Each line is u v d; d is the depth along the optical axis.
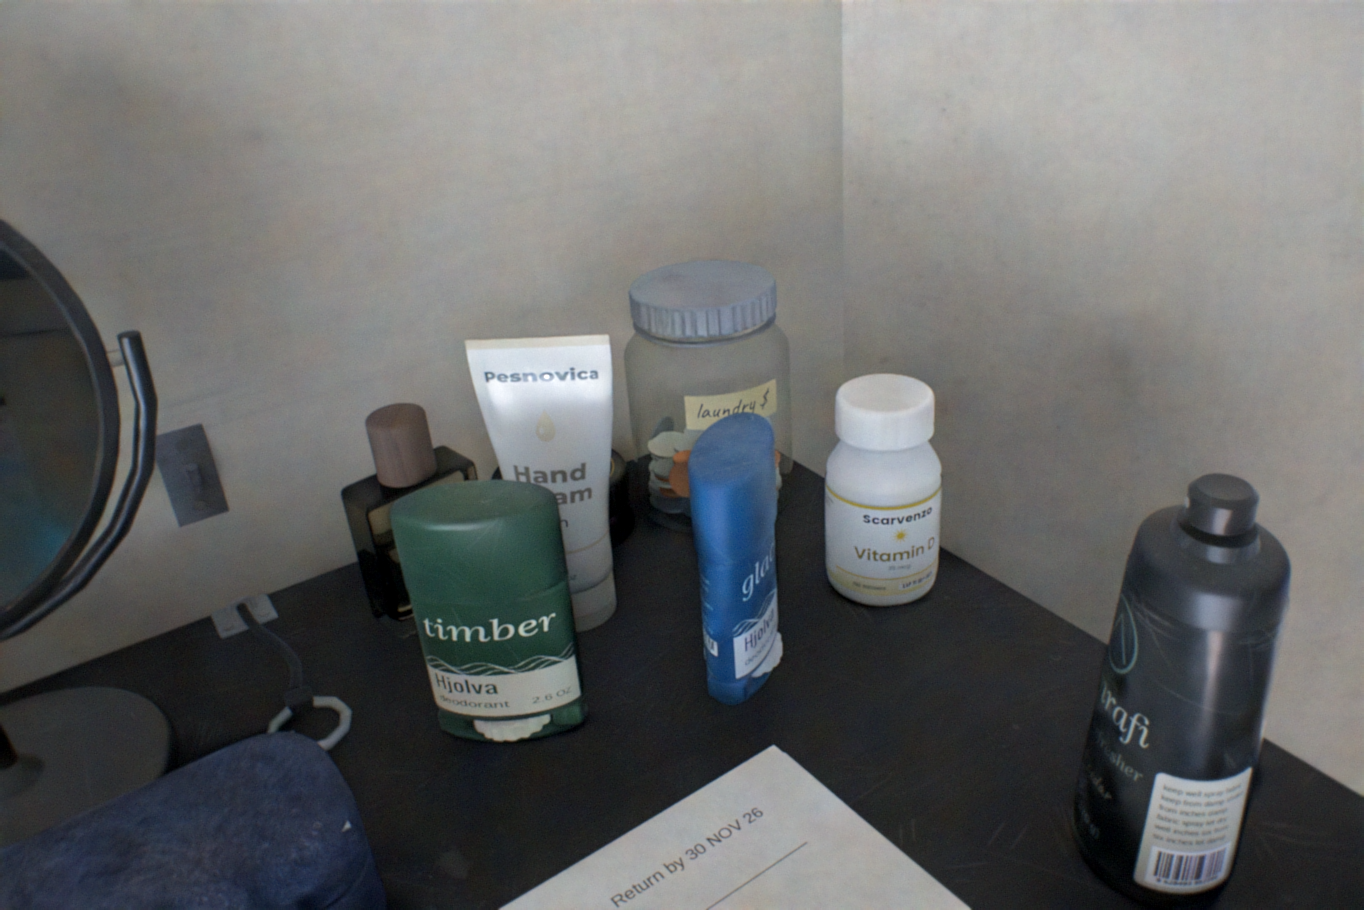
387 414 0.469
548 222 0.592
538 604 0.399
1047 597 0.823
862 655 0.462
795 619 0.488
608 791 0.403
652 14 0.580
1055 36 0.631
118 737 0.433
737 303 0.499
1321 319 0.678
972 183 0.683
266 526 0.566
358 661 0.483
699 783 0.403
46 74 0.435
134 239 0.478
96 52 0.443
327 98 0.503
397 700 0.458
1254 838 0.360
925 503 0.466
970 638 0.467
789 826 0.375
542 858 0.376
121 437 0.507
